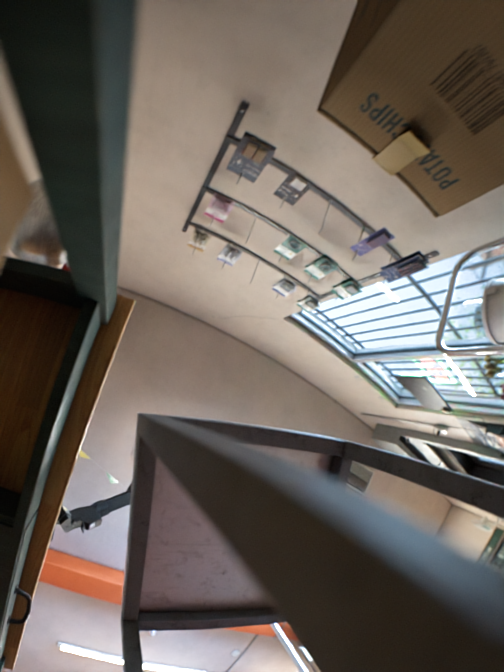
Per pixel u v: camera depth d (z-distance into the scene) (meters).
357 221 0.586
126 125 0.086
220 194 0.795
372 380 1.792
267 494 0.084
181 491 0.543
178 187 0.845
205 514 0.141
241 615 0.624
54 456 0.538
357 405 2.394
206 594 0.629
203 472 0.147
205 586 0.621
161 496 0.546
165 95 0.421
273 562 0.078
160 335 2.474
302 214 0.707
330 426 2.763
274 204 0.729
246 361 2.549
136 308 2.383
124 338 2.482
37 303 0.441
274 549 0.078
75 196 0.128
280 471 0.096
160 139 0.603
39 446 0.412
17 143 0.479
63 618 3.567
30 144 0.085
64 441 0.529
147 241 1.399
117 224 0.187
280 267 1.127
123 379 2.616
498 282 0.348
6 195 0.095
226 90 0.356
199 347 2.511
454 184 0.158
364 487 2.983
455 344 0.860
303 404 2.686
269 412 2.722
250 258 1.178
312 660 0.053
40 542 0.599
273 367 2.562
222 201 0.741
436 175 0.164
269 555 0.080
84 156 0.090
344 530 0.050
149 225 1.219
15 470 0.546
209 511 0.136
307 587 0.060
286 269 1.117
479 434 1.184
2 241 0.118
